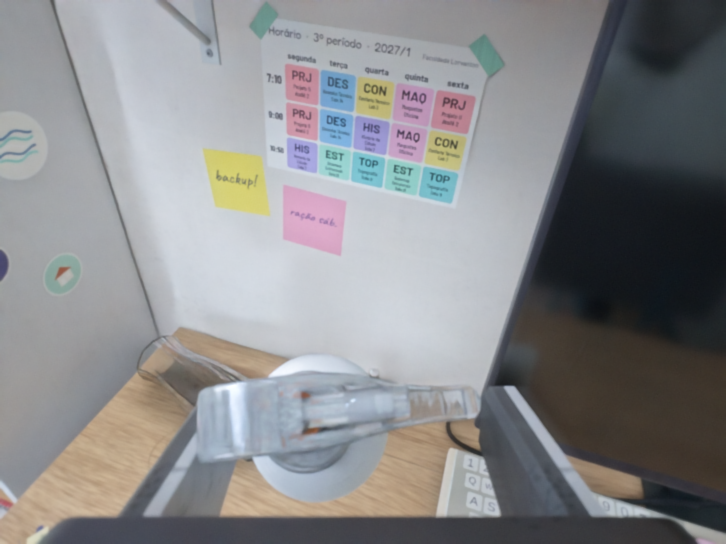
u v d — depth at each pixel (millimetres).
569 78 360
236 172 518
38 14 455
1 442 522
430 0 360
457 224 466
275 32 412
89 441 560
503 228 452
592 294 266
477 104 392
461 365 579
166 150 532
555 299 276
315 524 65
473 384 592
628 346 278
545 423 339
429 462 558
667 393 289
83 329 601
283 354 685
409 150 436
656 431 310
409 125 422
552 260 262
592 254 252
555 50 352
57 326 560
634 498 533
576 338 287
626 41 193
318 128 453
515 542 63
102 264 607
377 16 379
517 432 107
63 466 533
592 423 324
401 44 384
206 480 105
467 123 404
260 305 637
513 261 470
